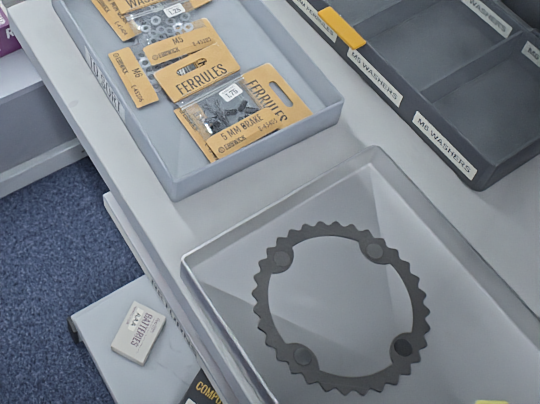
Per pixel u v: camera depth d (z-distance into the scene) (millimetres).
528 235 642
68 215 1640
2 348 1467
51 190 1677
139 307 1355
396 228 642
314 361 573
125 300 1382
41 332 1486
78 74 749
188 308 616
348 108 723
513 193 667
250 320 595
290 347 579
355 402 558
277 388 564
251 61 753
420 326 589
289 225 644
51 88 756
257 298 603
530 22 785
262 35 774
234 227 615
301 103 716
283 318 596
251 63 751
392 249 628
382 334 588
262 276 614
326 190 664
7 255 1584
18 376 1435
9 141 1548
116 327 1352
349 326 592
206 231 646
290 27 785
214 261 625
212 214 655
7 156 1579
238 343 558
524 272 622
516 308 583
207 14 791
